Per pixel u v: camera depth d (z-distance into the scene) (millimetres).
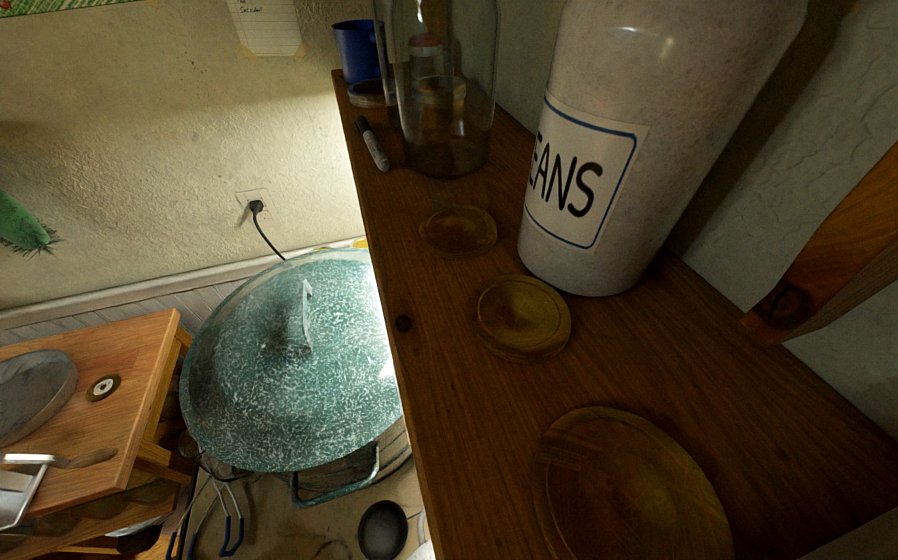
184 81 614
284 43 618
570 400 181
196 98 637
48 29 519
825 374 185
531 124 420
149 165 693
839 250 123
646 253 201
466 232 276
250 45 605
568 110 161
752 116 190
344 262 532
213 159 722
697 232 239
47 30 520
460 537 141
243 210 824
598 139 156
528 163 366
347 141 419
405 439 476
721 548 134
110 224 753
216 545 557
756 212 200
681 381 187
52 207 695
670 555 133
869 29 142
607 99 144
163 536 1141
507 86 456
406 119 461
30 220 643
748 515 144
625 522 140
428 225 285
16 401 739
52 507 606
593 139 157
